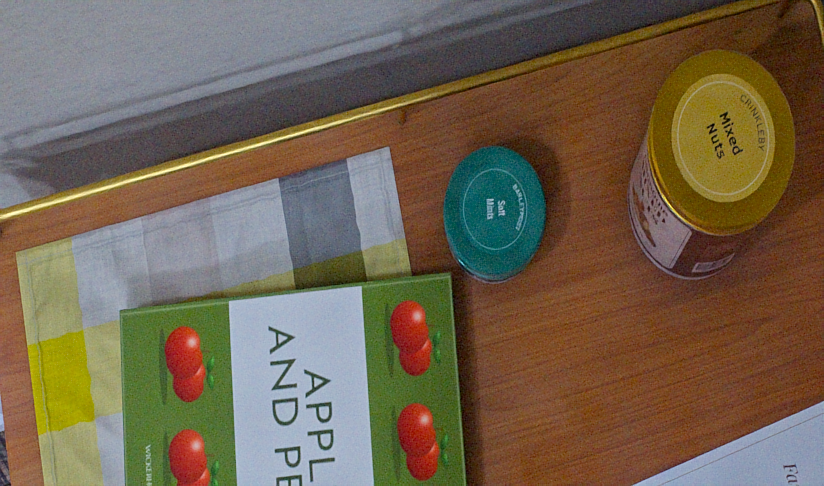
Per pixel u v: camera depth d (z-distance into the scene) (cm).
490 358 107.8
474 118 111.1
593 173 110.1
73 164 122.7
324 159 110.8
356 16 111.2
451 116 111.2
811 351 107.3
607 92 111.3
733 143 96.7
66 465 107.0
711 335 107.7
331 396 105.1
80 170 124.3
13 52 101.8
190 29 105.8
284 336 106.0
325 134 111.2
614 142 110.5
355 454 104.3
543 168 110.3
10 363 108.5
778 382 106.9
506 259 105.5
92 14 99.8
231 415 105.1
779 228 109.0
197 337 106.2
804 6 112.2
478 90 111.5
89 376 108.1
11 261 110.0
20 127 113.3
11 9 96.2
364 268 109.1
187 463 104.5
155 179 110.9
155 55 108.1
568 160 110.4
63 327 108.9
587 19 123.9
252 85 117.8
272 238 109.7
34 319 109.0
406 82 125.9
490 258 105.6
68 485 106.7
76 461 107.0
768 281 108.3
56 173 123.5
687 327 107.8
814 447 105.9
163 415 105.2
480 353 107.8
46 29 100.0
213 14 104.6
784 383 106.9
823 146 110.1
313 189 110.3
